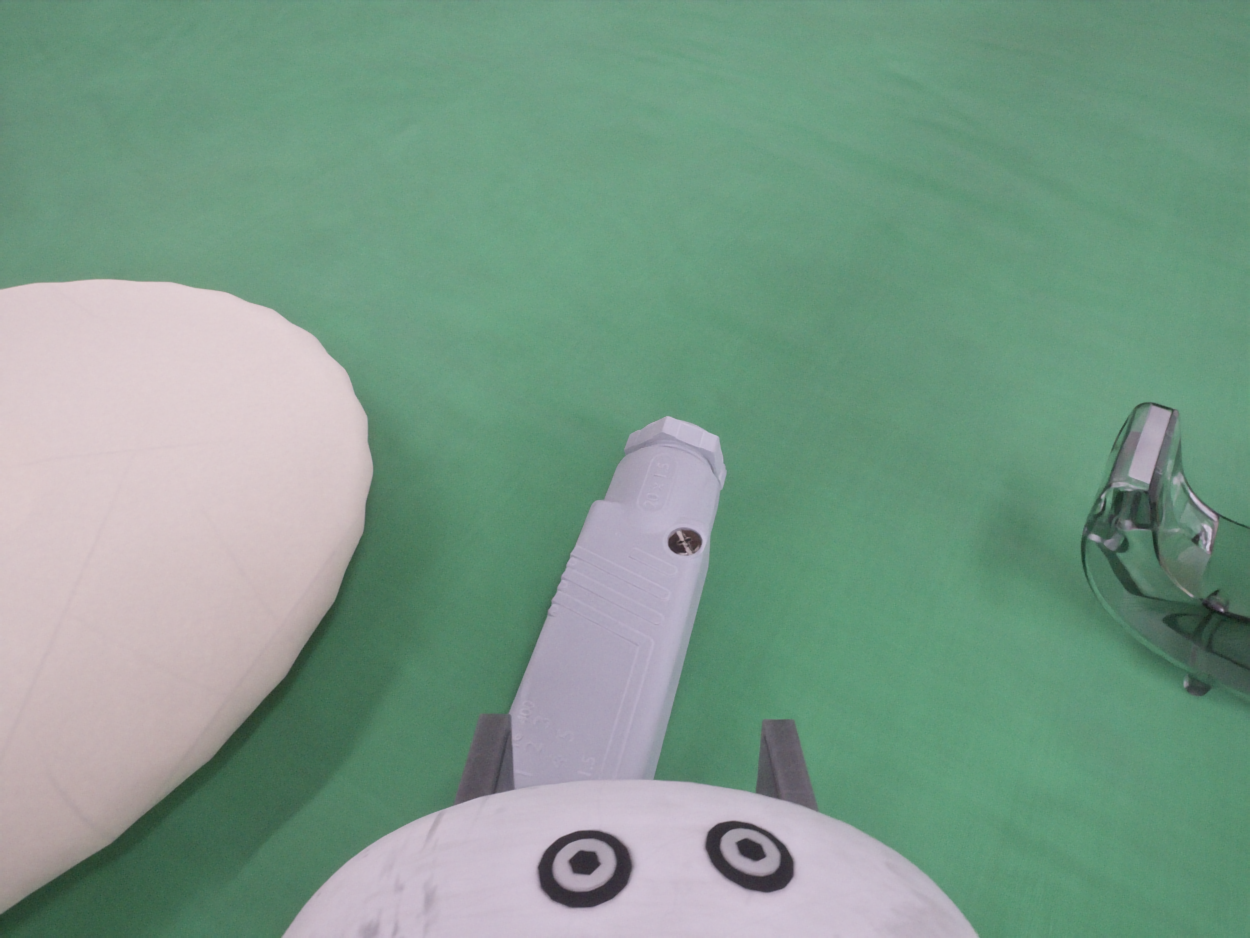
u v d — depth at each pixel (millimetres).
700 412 219
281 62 398
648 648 143
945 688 162
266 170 319
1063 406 219
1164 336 240
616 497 168
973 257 270
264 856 141
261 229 288
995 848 141
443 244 280
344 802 147
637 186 307
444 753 153
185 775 136
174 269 270
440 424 217
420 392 226
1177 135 332
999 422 215
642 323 247
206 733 137
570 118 350
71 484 170
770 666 165
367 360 236
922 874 78
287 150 331
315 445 177
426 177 314
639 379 229
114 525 162
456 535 190
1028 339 239
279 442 178
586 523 163
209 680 140
